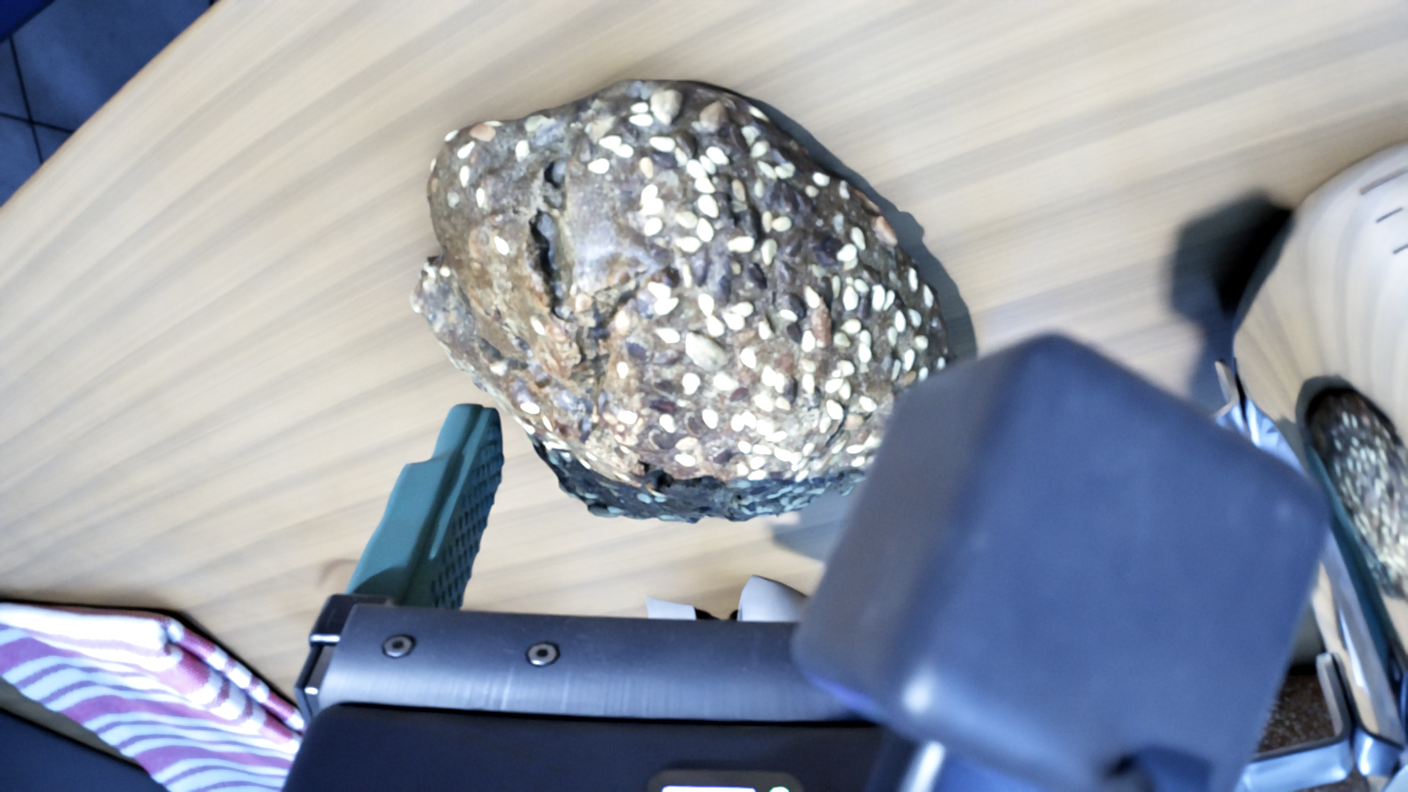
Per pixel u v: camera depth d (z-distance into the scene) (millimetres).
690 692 126
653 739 118
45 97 1085
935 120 174
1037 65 162
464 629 135
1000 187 182
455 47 175
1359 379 138
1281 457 52
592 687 127
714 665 131
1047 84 164
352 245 216
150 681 433
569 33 170
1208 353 205
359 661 128
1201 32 151
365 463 282
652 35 168
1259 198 174
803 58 168
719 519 278
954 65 165
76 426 292
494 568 317
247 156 200
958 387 58
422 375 248
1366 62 148
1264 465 51
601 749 117
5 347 265
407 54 177
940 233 193
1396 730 117
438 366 244
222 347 250
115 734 496
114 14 987
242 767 515
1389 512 126
